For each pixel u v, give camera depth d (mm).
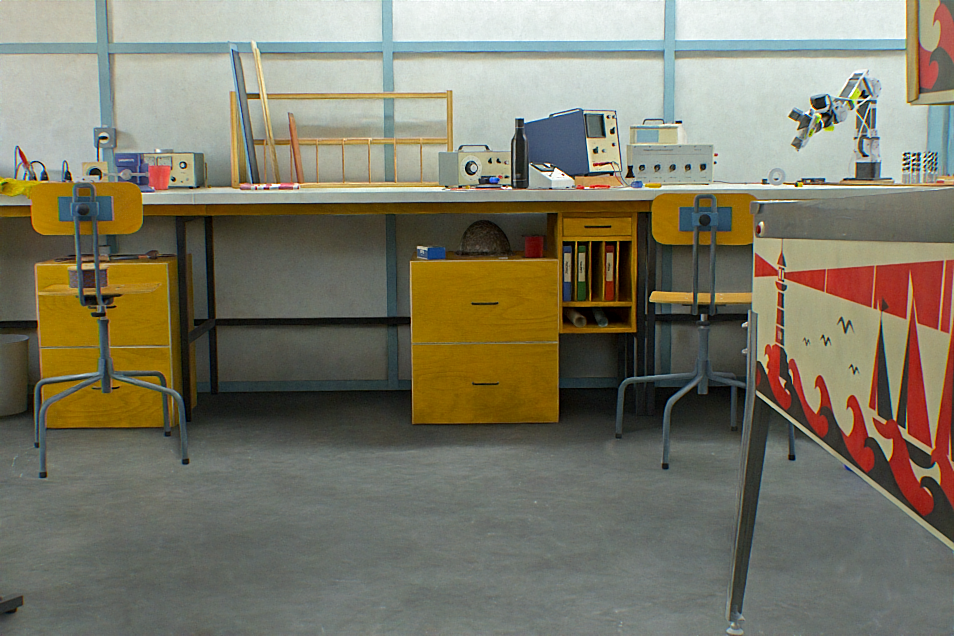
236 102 5170
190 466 4226
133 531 3501
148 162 5167
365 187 5209
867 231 1887
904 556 3240
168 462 4283
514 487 3933
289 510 3697
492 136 5445
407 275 5516
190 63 5373
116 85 5378
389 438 4620
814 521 3550
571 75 5419
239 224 5469
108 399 4800
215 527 3533
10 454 4414
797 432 4671
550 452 4387
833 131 5478
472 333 4800
